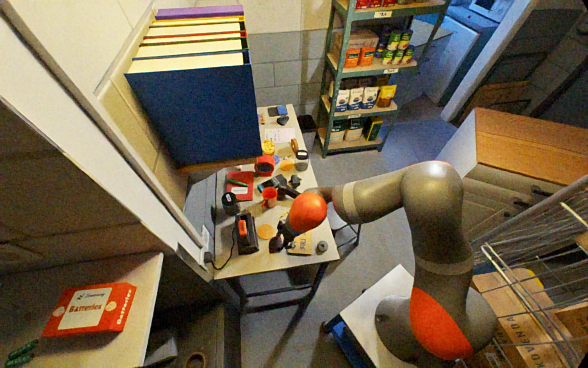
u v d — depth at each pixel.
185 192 0.820
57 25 0.364
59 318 0.489
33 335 0.514
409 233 1.920
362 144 2.402
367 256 1.804
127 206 0.470
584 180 0.580
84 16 0.427
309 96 2.244
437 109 2.976
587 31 1.941
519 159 1.371
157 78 0.528
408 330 0.811
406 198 0.550
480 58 2.312
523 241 0.940
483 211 1.610
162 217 0.616
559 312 0.753
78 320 0.486
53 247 0.534
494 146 1.441
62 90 0.353
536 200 1.392
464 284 0.588
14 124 0.291
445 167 0.559
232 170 1.402
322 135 2.494
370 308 1.021
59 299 0.511
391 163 2.406
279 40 1.801
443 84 2.811
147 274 0.587
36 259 0.545
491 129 1.541
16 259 0.530
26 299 0.558
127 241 0.567
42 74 0.325
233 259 1.066
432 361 0.820
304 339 1.479
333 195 0.730
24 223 0.449
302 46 1.863
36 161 0.341
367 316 1.002
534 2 1.877
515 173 1.327
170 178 0.705
